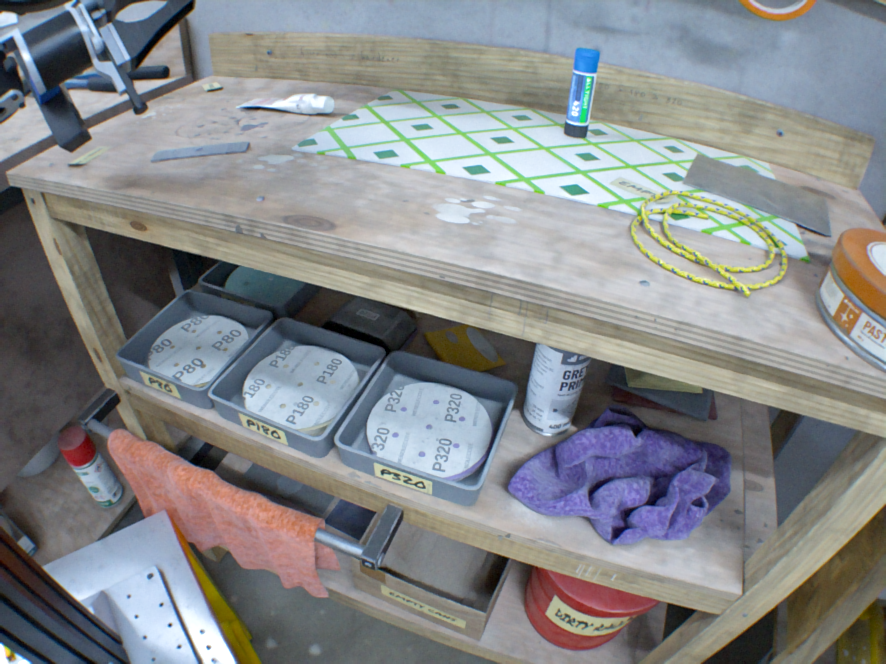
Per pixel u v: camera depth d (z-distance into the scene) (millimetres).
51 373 748
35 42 313
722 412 691
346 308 778
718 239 398
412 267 366
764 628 960
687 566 516
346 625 983
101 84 713
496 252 363
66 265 566
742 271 358
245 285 847
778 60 502
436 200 420
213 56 737
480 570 918
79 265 586
